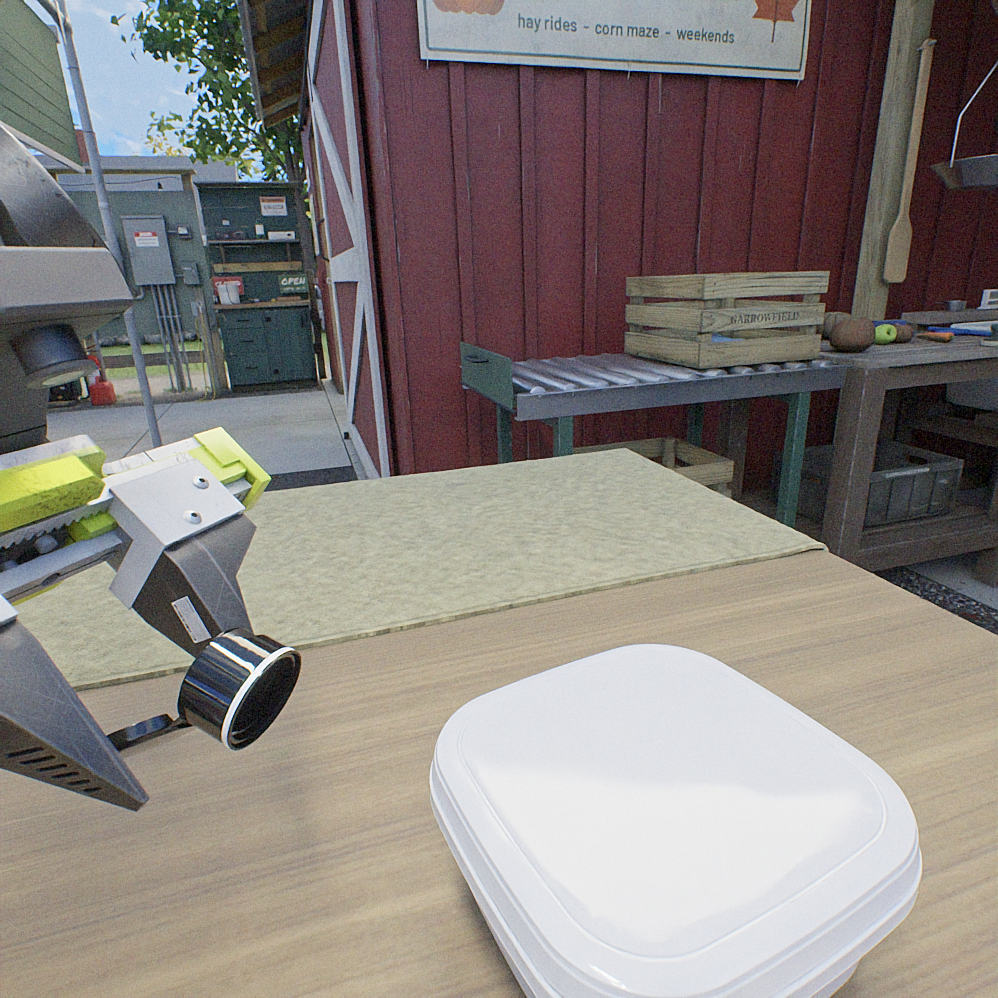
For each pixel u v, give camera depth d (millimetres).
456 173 2250
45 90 2319
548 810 217
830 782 225
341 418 5467
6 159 206
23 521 190
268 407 6063
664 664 295
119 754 181
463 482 780
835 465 1973
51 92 2383
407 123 2173
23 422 194
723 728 252
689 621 464
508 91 2234
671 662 297
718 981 165
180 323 6883
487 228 2357
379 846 290
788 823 209
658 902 185
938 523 2246
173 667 424
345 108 2425
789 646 429
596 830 208
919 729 349
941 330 2392
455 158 2234
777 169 2623
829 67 2534
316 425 5239
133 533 222
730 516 639
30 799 324
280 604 502
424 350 2427
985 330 2361
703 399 1745
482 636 455
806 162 2651
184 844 295
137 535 221
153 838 298
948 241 2987
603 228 2485
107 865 285
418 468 2565
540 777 231
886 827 207
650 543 588
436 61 2141
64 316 164
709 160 2507
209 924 257
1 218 183
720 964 169
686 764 233
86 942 252
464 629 464
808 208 2699
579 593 508
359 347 3189
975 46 2695
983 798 304
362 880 274
